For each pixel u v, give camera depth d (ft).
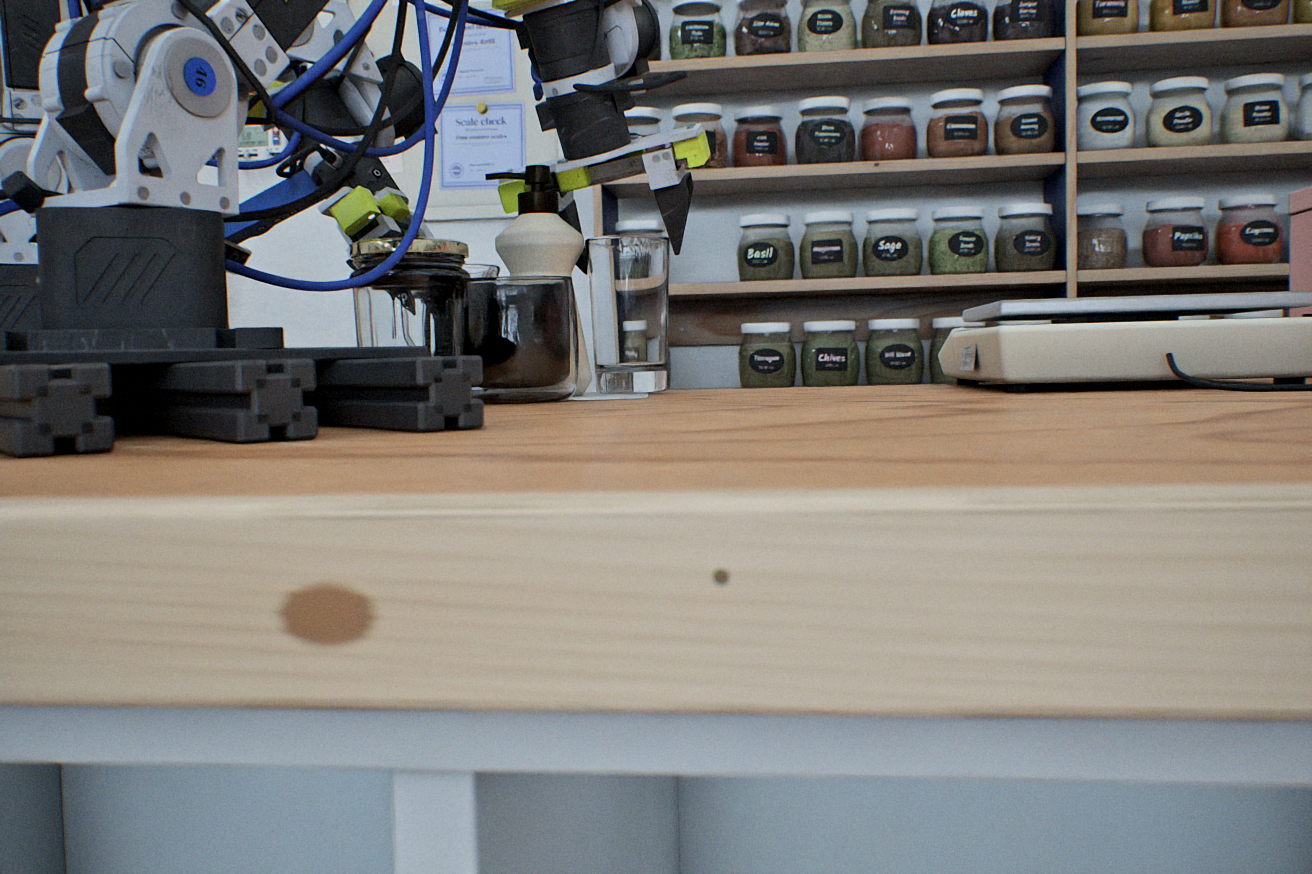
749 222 8.082
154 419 1.651
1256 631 0.676
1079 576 0.686
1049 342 2.359
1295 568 0.671
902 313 8.623
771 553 0.707
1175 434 1.148
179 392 1.606
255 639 0.752
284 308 9.280
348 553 0.741
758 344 8.836
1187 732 0.731
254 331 1.640
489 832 0.840
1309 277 2.975
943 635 0.698
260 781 2.157
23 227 2.583
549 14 2.739
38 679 0.773
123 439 1.541
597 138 2.849
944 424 1.407
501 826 0.873
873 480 0.797
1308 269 2.980
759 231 8.780
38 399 1.232
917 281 7.867
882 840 2.021
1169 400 1.895
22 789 2.098
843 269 7.995
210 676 0.758
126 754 0.821
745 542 0.709
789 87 8.544
